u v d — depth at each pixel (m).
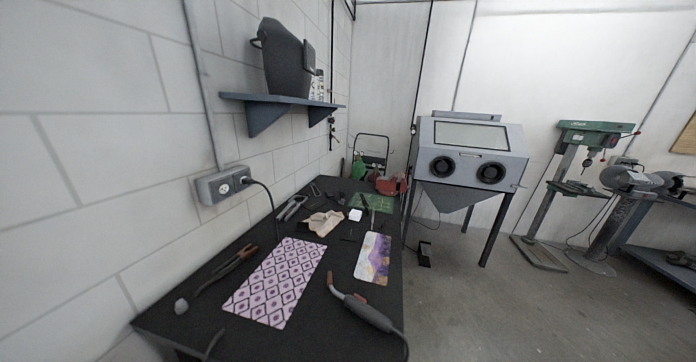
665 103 1.619
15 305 0.321
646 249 1.923
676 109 1.616
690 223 1.854
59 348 0.373
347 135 2.374
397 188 1.306
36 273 0.337
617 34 1.552
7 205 0.303
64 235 0.361
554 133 1.871
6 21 0.283
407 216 1.758
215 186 0.601
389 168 2.388
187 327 0.467
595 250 1.851
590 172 1.908
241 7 0.669
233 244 0.747
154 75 0.460
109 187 0.411
